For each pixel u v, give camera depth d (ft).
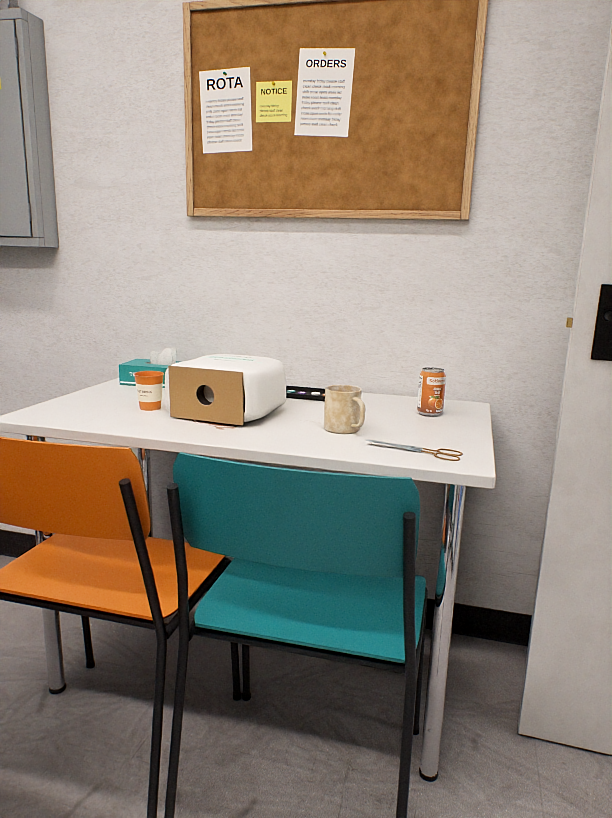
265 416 4.849
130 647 5.856
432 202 5.294
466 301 5.456
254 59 5.397
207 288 6.057
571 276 5.190
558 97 4.911
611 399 4.122
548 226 5.147
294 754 4.656
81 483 3.450
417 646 3.711
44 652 5.746
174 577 4.333
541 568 4.527
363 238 5.559
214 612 3.903
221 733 4.838
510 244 5.255
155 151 5.868
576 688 4.662
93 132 5.984
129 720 4.944
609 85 3.719
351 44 5.168
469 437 4.438
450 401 5.557
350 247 5.607
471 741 4.833
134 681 5.395
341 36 5.174
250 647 5.909
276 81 5.389
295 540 3.249
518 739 4.867
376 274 5.603
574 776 4.531
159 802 4.215
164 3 5.528
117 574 4.385
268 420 4.734
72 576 4.329
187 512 3.423
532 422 5.553
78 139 6.041
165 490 6.730
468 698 5.307
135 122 5.853
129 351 6.444
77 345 6.589
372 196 5.410
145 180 5.962
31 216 6.019
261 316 5.980
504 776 4.513
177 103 5.707
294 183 5.557
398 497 3.036
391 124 5.233
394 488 3.017
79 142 6.045
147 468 6.338
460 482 3.701
